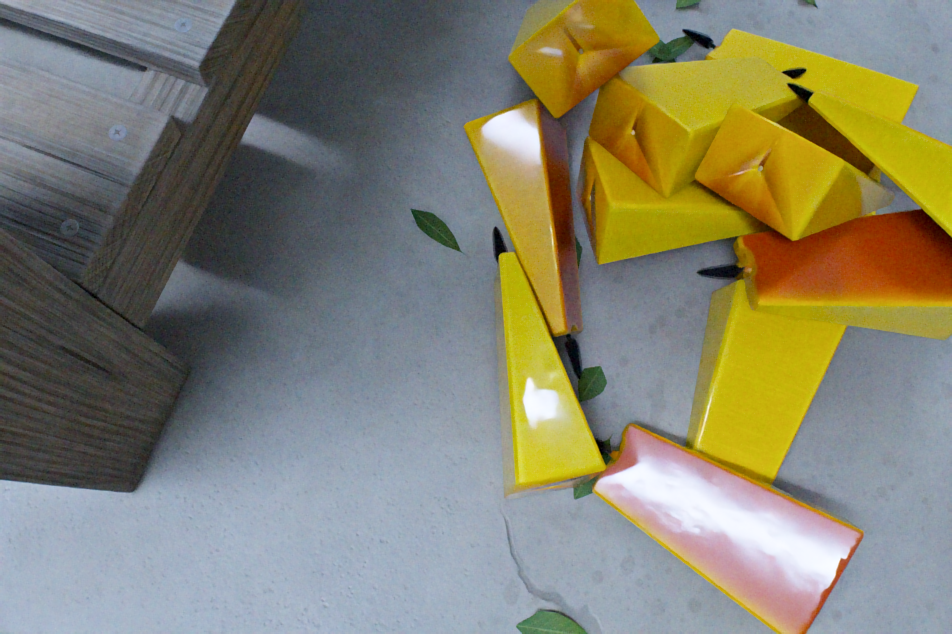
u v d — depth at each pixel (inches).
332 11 22.52
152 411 17.54
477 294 20.52
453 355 19.97
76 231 12.67
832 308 17.97
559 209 19.13
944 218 16.26
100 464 15.65
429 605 18.20
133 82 21.23
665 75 19.06
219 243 20.18
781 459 19.12
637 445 18.76
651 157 18.45
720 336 19.46
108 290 13.43
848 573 19.42
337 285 20.19
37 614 17.18
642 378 20.33
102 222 12.77
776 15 24.18
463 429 19.46
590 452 16.52
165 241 15.01
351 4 22.66
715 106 18.36
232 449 18.75
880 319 18.40
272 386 19.27
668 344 20.67
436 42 22.58
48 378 12.33
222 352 19.38
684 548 17.92
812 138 21.58
